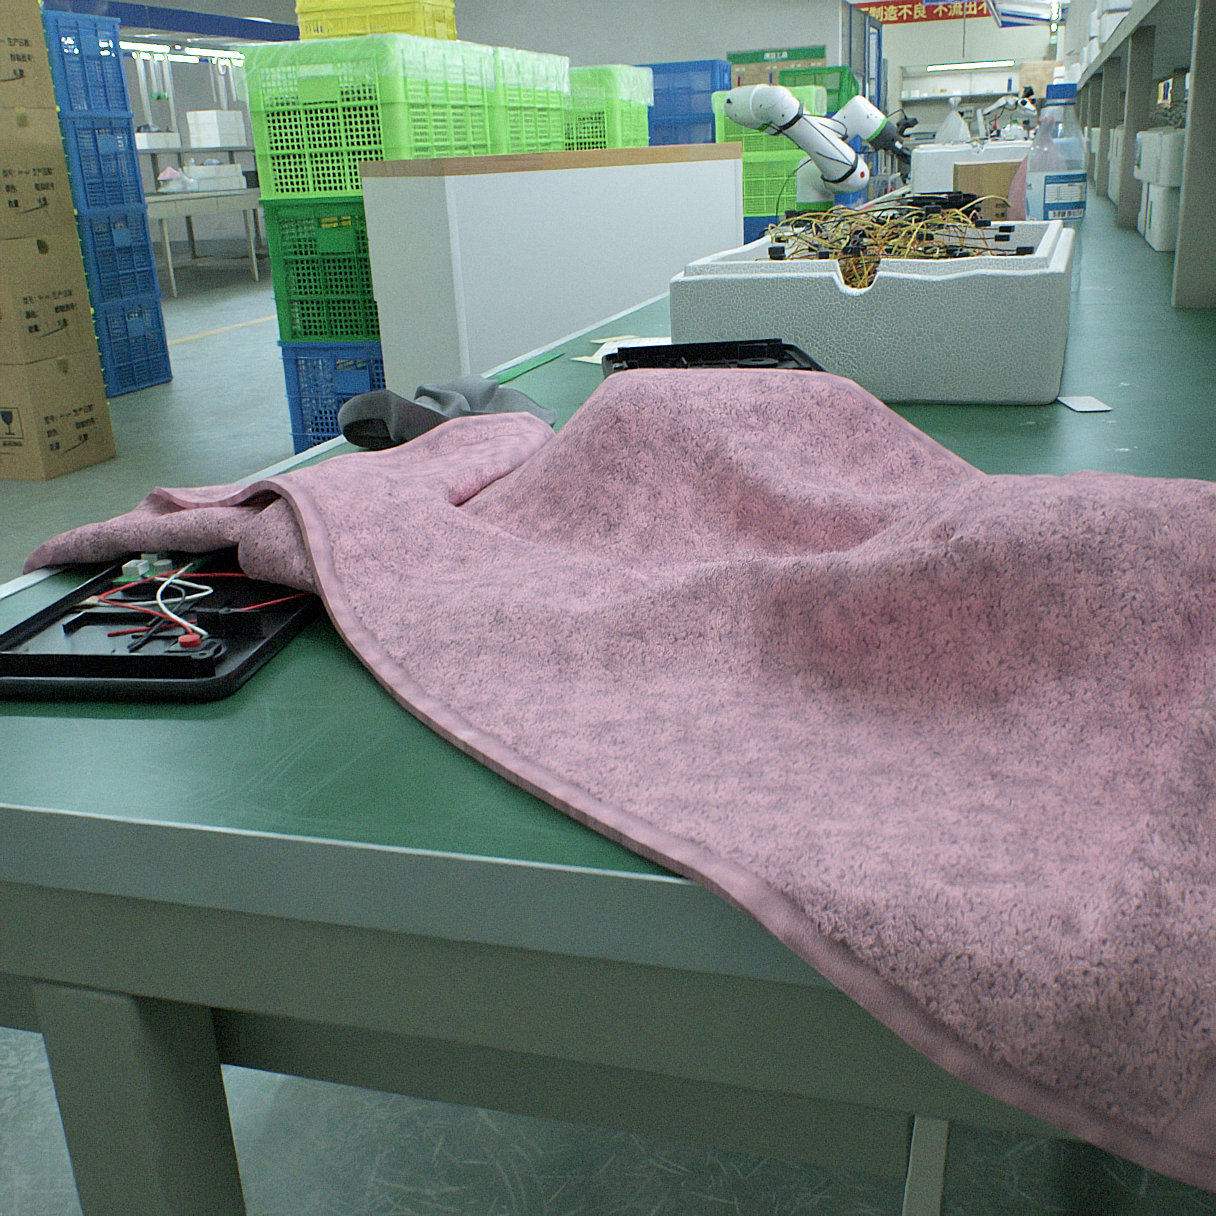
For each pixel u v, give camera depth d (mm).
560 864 366
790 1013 358
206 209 10724
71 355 4434
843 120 4745
